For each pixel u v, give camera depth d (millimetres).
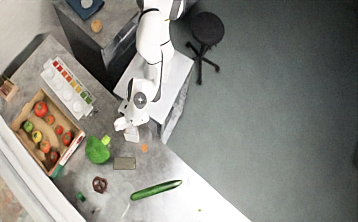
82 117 1559
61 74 1637
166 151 1532
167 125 2382
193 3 2877
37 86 1604
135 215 1395
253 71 2831
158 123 1641
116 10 1841
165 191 1453
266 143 2557
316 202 2384
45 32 1944
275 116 2667
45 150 1423
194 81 2726
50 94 1592
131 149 1519
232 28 3010
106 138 1485
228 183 2394
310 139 2611
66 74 1639
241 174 2432
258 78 2806
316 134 2636
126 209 1402
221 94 2700
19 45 1767
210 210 1435
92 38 1745
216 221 1417
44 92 1548
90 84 1637
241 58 2875
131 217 1389
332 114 2739
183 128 2543
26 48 1848
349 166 2540
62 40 2186
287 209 2344
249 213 2311
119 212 1393
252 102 2699
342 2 3408
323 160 2541
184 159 2440
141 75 1717
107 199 1411
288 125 2644
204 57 2707
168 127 2376
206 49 2760
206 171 2418
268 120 2645
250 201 2350
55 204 1207
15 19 1611
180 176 1489
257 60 2886
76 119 1552
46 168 1430
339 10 3339
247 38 2980
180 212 1420
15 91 1565
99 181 1425
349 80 2928
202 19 2312
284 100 2742
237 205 2330
